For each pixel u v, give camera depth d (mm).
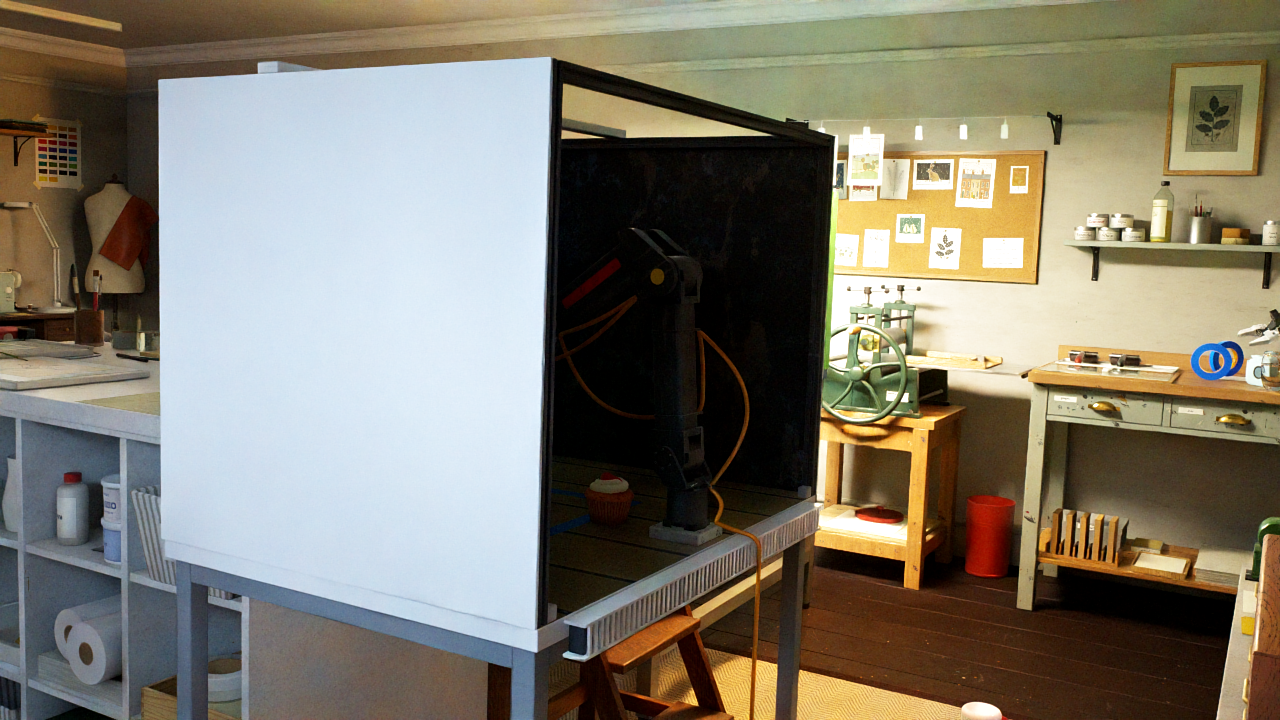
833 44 4994
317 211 1376
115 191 6963
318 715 2265
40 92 6888
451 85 1261
